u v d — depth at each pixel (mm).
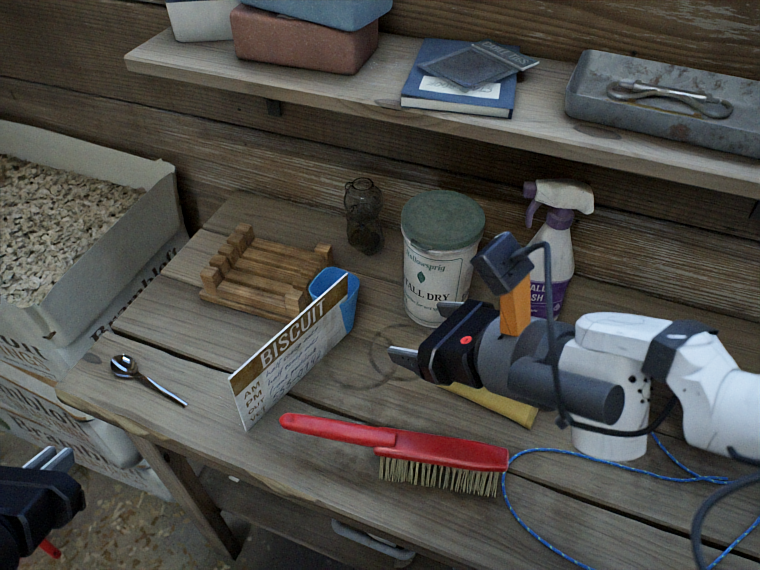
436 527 649
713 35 615
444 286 776
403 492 679
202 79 695
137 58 715
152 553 1433
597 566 616
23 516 489
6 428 1592
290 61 674
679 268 850
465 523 652
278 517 1205
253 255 923
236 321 869
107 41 969
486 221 931
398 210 990
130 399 773
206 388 784
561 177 819
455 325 611
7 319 877
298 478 692
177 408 762
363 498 674
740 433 374
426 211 756
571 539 637
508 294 492
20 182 1195
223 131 1017
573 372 460
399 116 624
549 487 689
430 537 641
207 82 696
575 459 705
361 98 631
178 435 734
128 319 873
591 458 701
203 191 1163
